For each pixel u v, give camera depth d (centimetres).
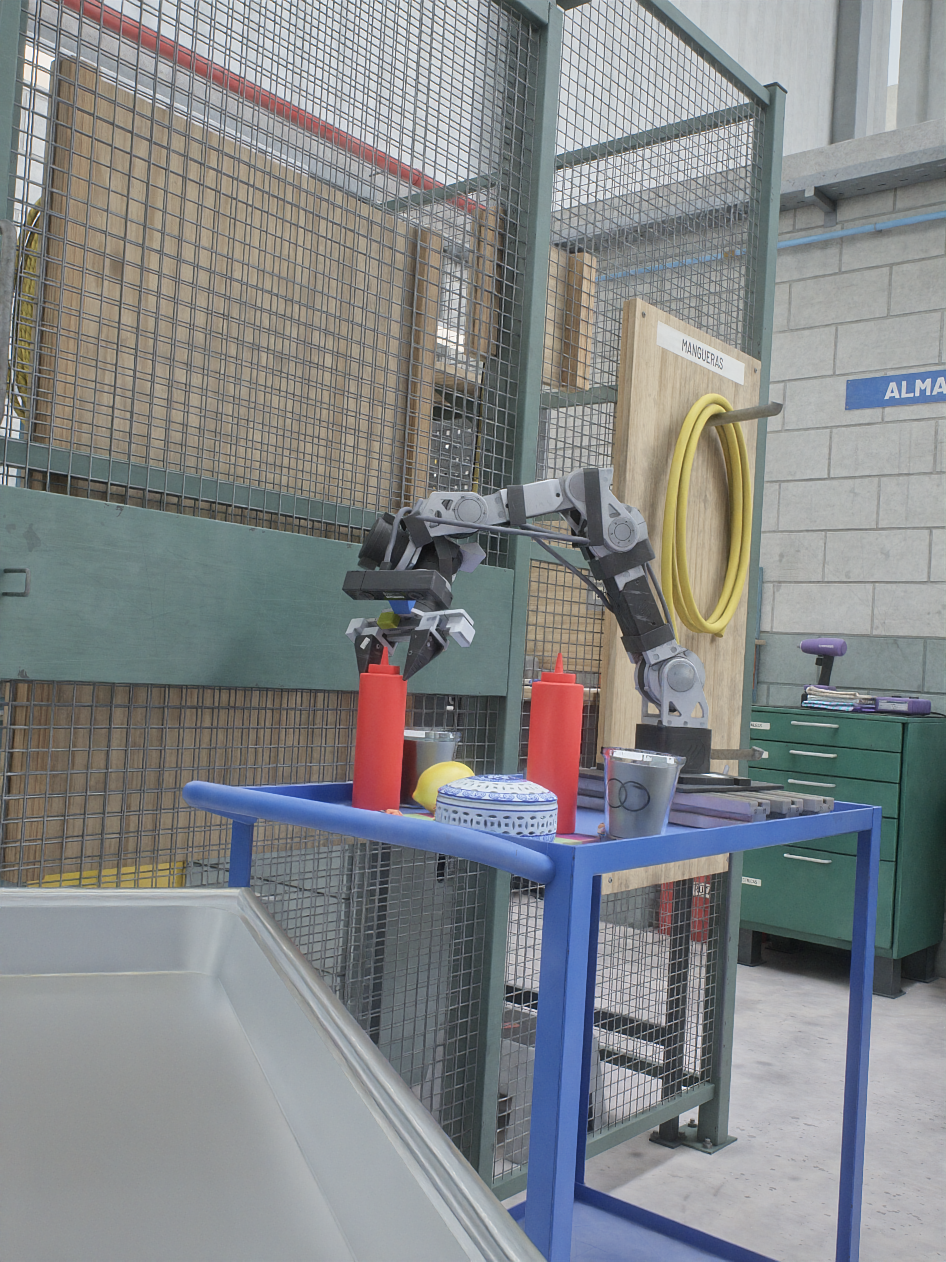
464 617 141.3
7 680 137.6
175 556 141.0
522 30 196.8
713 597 244.8
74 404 131.9
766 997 386.1
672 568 225.5
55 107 134.6
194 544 143.0
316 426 171.1
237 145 158.9
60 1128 25.7
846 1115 157.6
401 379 184.2
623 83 684.1
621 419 220.5
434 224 556.8
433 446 331.1
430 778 135.6
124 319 146.5
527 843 106.9
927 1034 355.6
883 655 448.3
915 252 449.7
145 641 138.1
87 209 132.4
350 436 176.3
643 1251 167.8
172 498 152.7
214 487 151.8
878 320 457.4
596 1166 245.1
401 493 172.4
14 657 125.8
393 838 102.2
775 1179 244.3
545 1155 103.6
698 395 237.6
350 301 163.4
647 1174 242.8
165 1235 21.3
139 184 147.6
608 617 219.8
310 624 157.6
